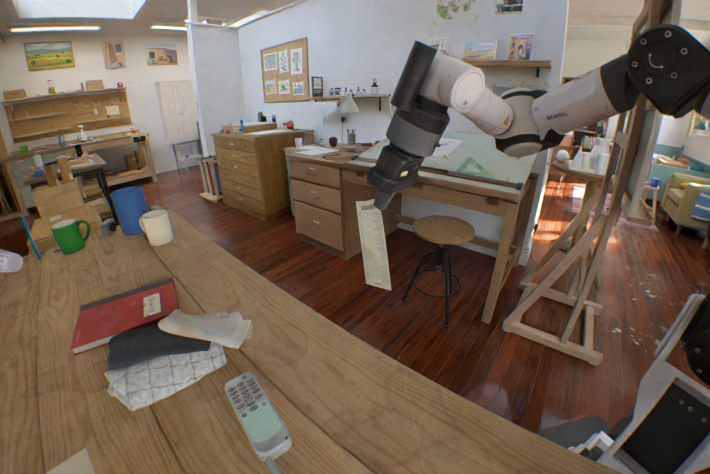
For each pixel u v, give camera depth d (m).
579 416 0.948
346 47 2.438
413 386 0.395
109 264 0.682
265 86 3.332
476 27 1.733
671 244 2.257
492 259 2.137
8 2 1.845
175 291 0.587
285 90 3.119
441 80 0.369
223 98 3.507
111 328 0.445
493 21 1.653
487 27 1.690
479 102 0.440
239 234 2.556
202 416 0.335
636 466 0.303
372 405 0.367
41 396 0.310
